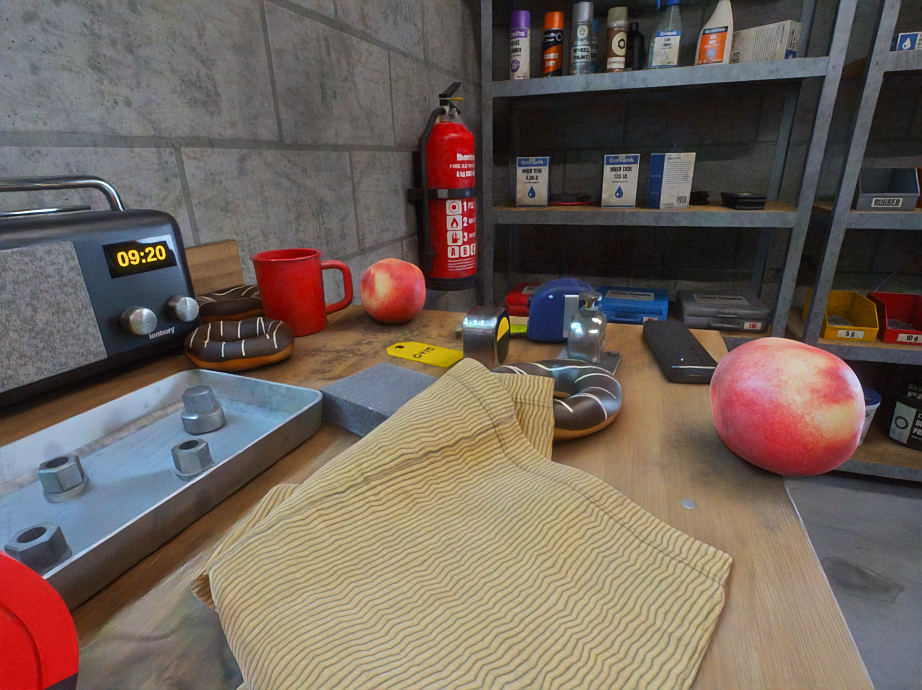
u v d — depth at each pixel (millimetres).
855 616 1253
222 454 353
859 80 1632
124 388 471
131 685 200
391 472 274
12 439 386
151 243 490
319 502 248
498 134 2054
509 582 229
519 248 2193
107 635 222
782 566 249
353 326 634
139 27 611
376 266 605
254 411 411
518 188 1789
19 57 498
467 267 1411
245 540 226
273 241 871
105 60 576
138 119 620
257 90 804
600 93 1843
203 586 221
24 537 250
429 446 293
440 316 666
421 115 1394
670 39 1493
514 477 300
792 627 217
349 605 202
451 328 617
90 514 295
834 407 278
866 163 1710
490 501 277
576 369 406
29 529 252
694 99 1801
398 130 1271
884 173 1579
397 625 196
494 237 2211
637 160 1636
